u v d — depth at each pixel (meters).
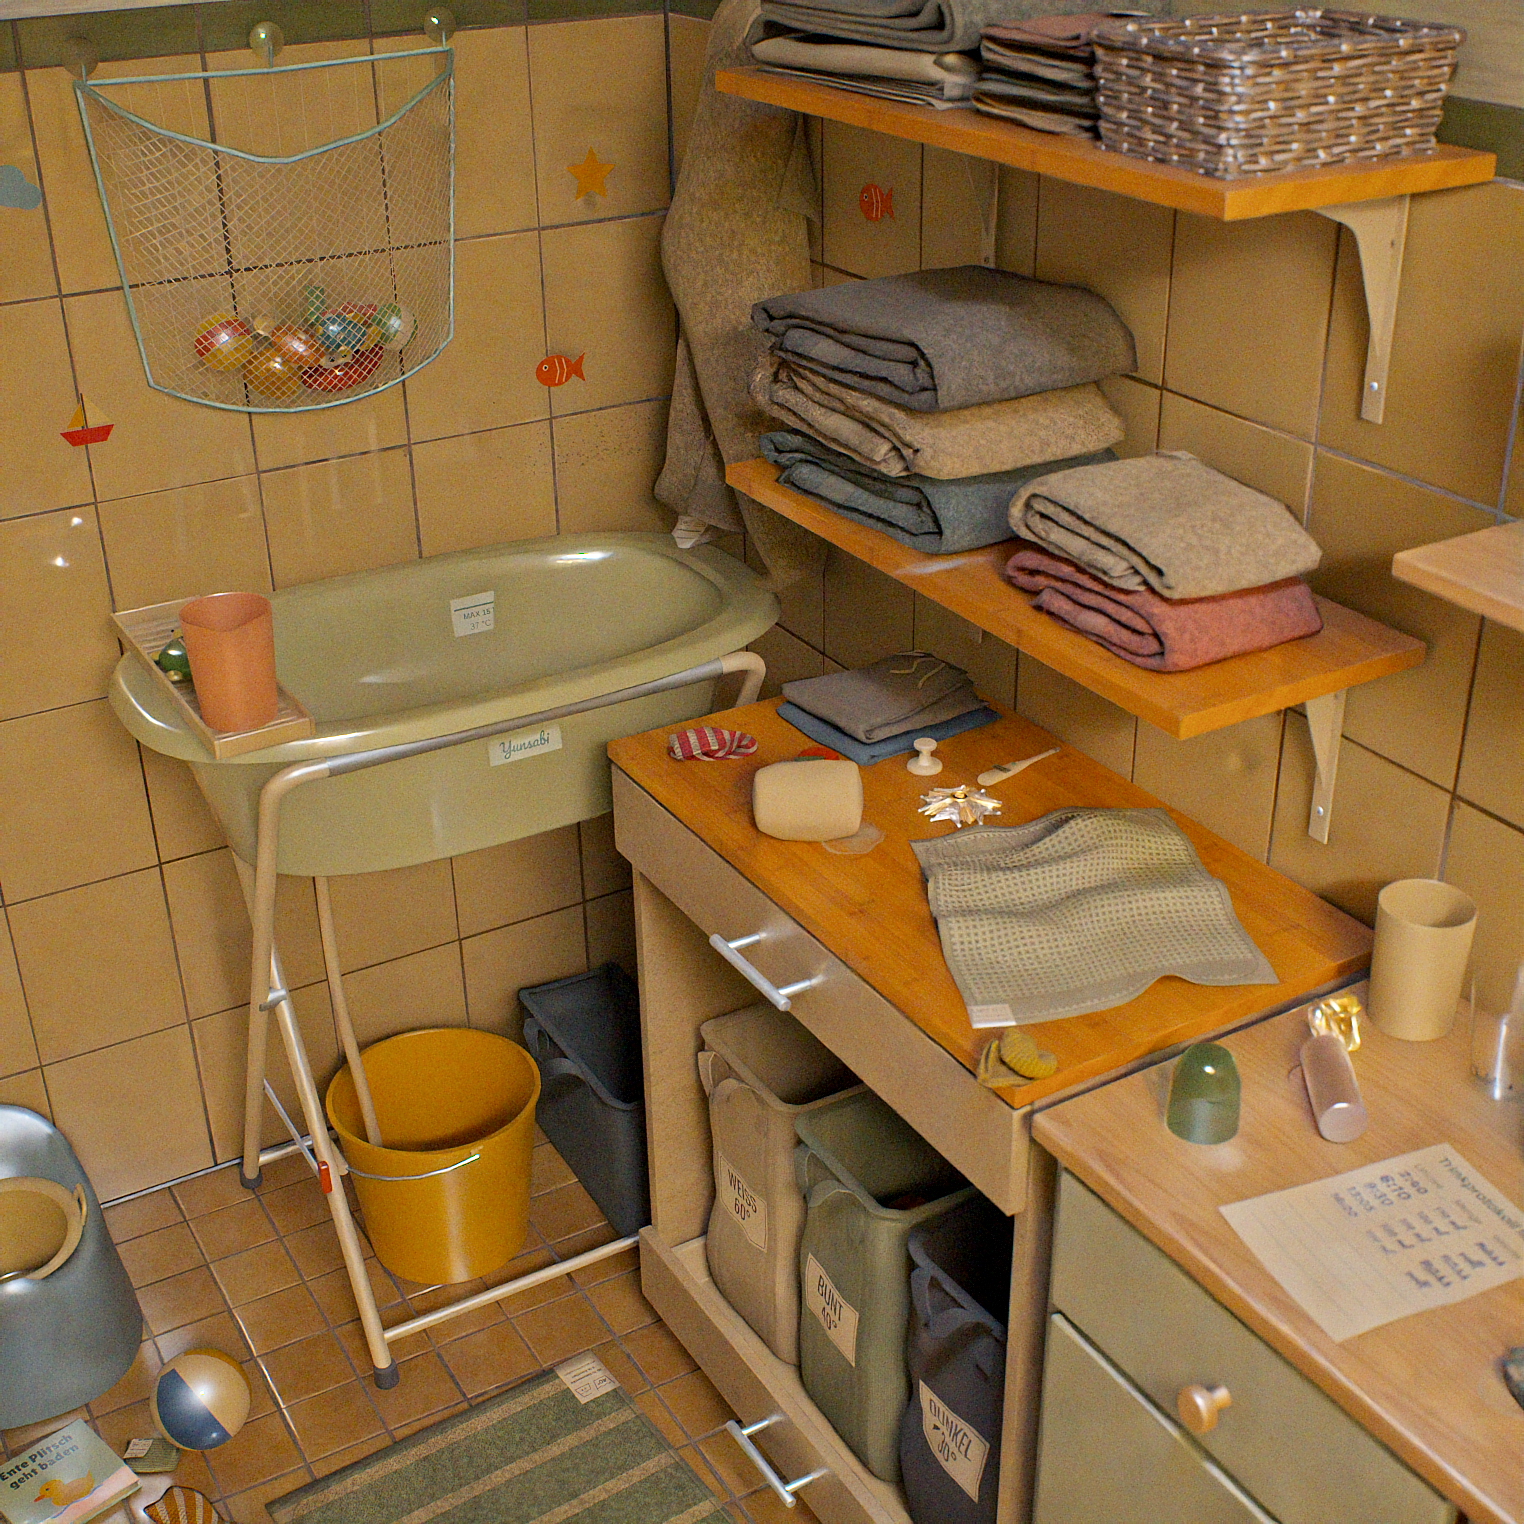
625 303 2.633
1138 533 1.594
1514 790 1.606
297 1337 2.534
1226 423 1.796
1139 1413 1.548
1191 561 1.572
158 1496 2.300
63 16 2.142
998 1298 2.093
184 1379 2.312
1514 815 1.613
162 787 2.565
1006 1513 1.826
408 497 2.583
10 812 2.471
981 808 1.989
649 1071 2.346
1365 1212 1.456
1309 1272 1.399
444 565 2.533
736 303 2.310
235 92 2.268
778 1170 2.211
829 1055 2.436
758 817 1.917
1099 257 1.893
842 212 2.263
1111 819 1.895
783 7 1.804
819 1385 2.243
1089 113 1.560
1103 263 1.890
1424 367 1.579
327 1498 2.289
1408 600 1.657
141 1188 2.789
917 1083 1.727
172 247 2.219
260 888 2.213
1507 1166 1.501
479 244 2.495
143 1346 2.522
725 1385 2.330
